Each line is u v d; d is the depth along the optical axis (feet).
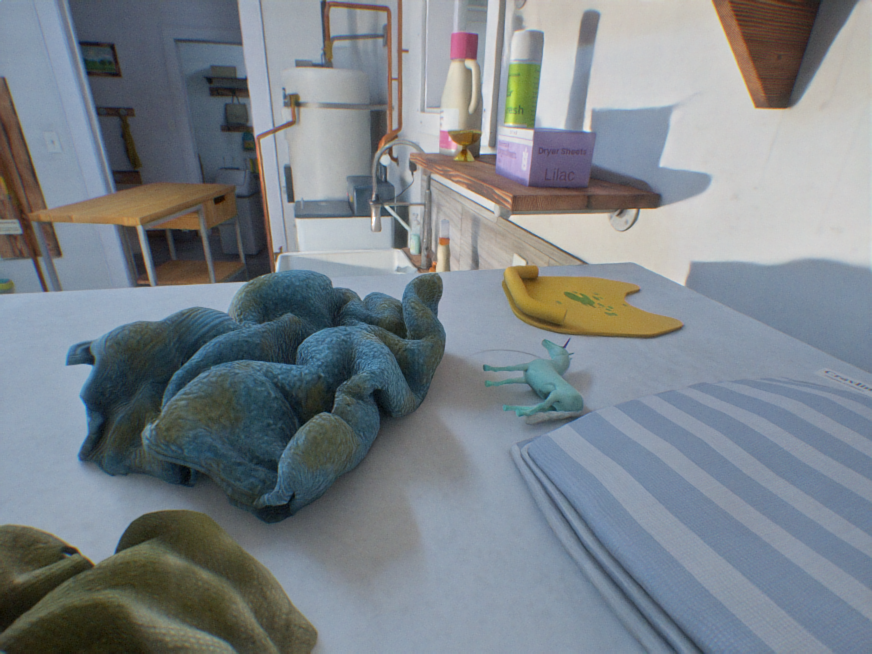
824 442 0.729
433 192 6.084
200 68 22.716
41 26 8.126
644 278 1.866
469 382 1.104
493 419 0.974
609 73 2.505
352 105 8.254
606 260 2.665
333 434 0.706
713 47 1.868
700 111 1.954
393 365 0.888
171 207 7.599
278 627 0.548
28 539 0.597
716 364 1.226
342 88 8.088
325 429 0.700
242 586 0.561
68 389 1.023
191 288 1.603
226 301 1.507
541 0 3.126
